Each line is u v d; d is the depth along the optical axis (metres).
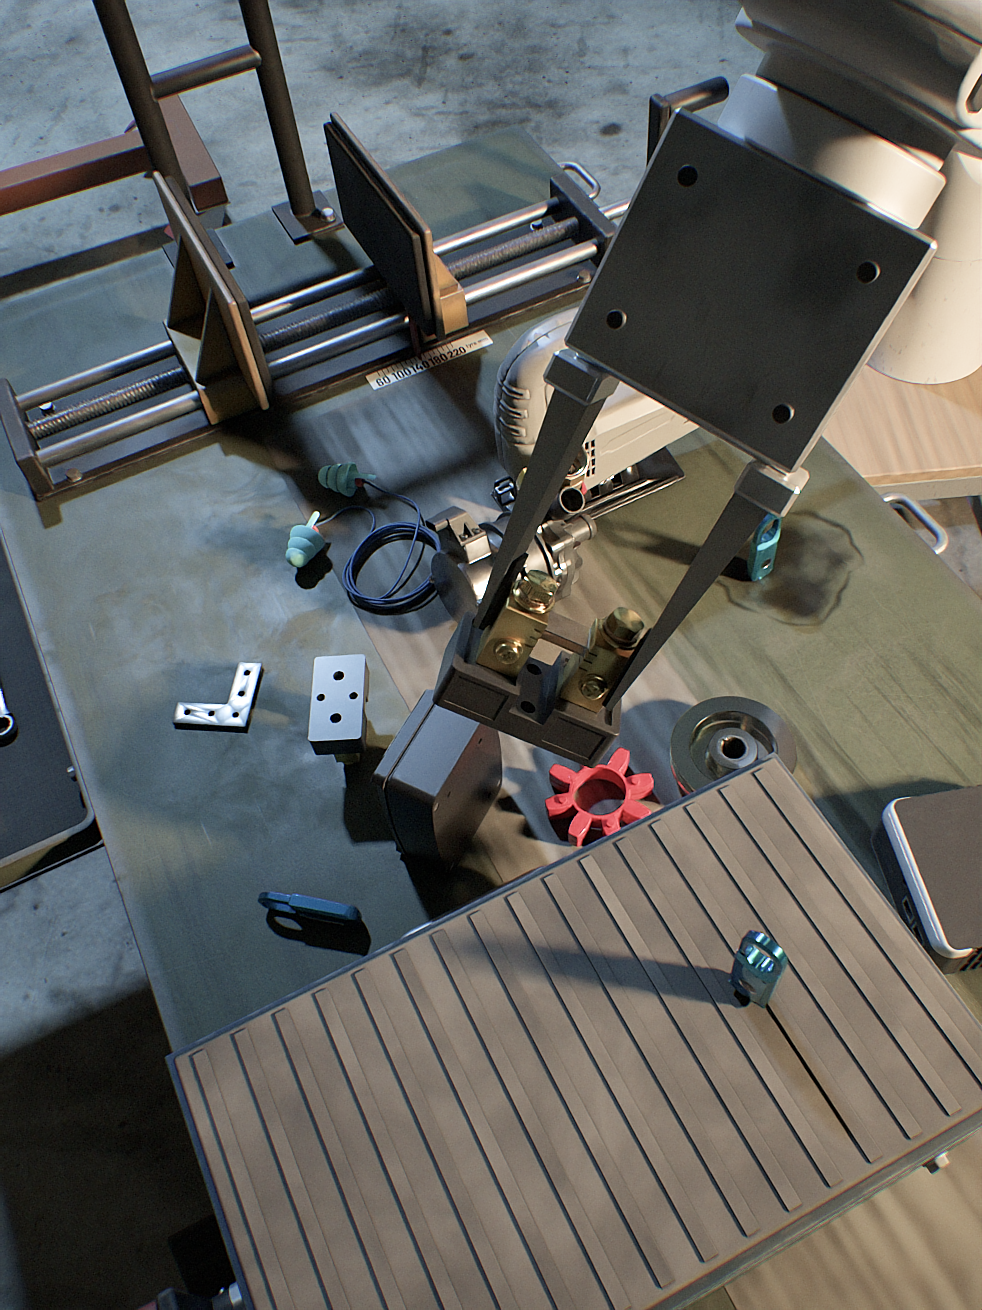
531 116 2.301
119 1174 1.216
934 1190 0.658
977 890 0.709
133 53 1.028
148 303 1.176
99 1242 1.180
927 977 0.596
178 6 2.672
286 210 1.240
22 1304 1.153
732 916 0.622
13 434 1.003
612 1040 0.589
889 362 1.174
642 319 0.350
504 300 1.129
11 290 2.103
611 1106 0.571
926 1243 0.644
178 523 0.999
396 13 2.577
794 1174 0.547
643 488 0.978
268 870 0.804
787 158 0.315
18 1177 1.222
